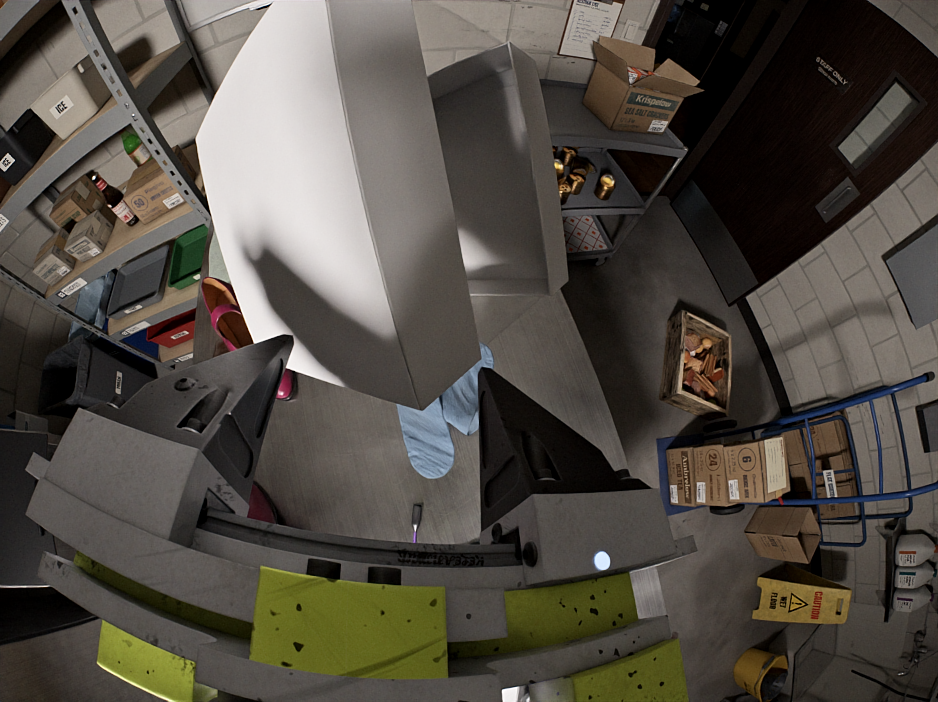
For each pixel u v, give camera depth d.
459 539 0.444
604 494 0.073
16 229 0.414
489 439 0.103
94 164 0.546
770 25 1.794
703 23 2.190
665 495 1.334
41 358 0.790
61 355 0.727
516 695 0.340
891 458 0.716
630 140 0.902
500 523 0.081
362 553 0.062
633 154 2.258
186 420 0.058
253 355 0.090
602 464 0.086
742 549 1.241
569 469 0.081
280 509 0.429
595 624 0.055
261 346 0.096
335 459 0.467
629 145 0.877
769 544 1.105
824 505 1.115
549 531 0.062
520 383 0.536
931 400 0.487
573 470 0.081
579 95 0.991
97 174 0.414
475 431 0.498
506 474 0.086
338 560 0.054
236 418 0.069
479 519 0.457
